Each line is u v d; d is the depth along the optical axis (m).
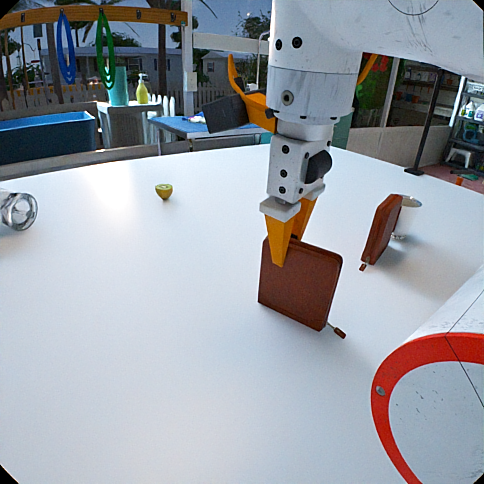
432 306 0.426
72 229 0.584
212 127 0.303
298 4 0.184
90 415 0.264
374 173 1.046
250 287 0.450
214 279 0.463
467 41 0.117
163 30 5.902
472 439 0.099
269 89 0.240
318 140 0.254
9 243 0.525
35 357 0.314
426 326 0.126
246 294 0.435
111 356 0.327
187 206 0.708
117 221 0.623
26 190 0.768
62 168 1.569
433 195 0.878
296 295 0.373
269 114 0.272
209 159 1.099
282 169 0.271
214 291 0.438
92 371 0.307
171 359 0.330
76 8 1.217
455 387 0.103
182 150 1.955
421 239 0.615
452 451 0.108
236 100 0.275
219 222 0.640
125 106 1.698
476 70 0.131
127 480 0.217
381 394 0.137
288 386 0.307
